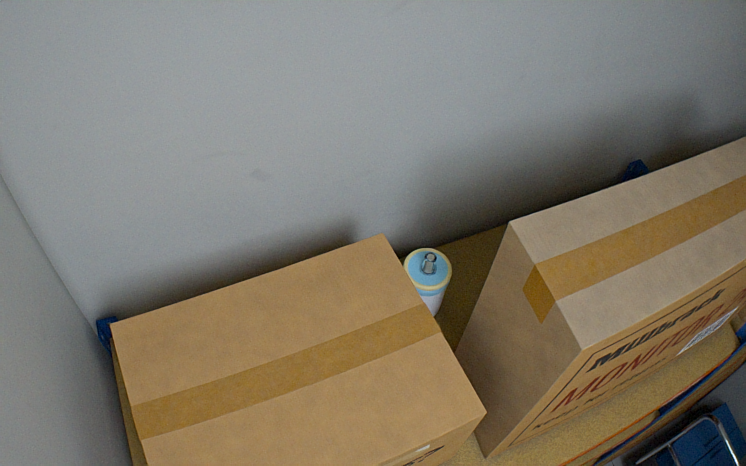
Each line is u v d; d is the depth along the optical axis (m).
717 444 2.032
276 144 0.796
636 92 0.973
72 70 0.615
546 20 0.773
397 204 0.981
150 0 0.586
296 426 0.656
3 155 0.663
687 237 0.582
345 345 0.724
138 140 0.718
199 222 0.863
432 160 0.924
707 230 0.586
